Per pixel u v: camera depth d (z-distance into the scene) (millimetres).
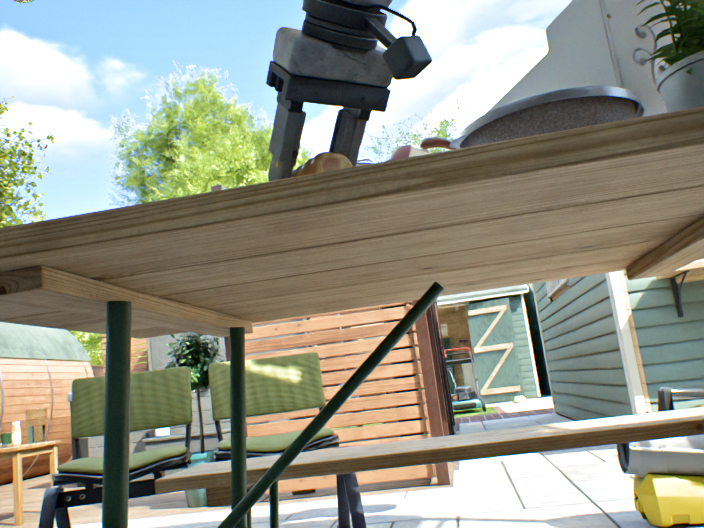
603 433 1167
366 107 572
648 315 4379
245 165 24353
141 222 543
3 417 7134
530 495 3131
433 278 963
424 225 627
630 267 1074
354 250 700
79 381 2877
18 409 7377
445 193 527
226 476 1253
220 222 533
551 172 505
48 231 556
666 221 754
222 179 23755
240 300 945
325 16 520
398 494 3623
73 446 6341
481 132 638
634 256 993
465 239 715
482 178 503
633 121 490
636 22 801
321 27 529
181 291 815
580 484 3256
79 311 733
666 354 4321
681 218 747
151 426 2831
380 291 1029
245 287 843
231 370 1058
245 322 1159
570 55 868
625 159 496
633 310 4407
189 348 4258
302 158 26462
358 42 532
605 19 796
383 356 836
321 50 529
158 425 2835
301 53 524
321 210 531
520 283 1143
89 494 2535
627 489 2992
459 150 509
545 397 12514
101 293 690
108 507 658
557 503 2877
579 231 749
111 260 611
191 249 607
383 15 534
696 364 4283
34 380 7737
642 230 790
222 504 1257
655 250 936
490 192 540
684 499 2229
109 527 655
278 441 2554
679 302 4302
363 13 519
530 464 4131
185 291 819
